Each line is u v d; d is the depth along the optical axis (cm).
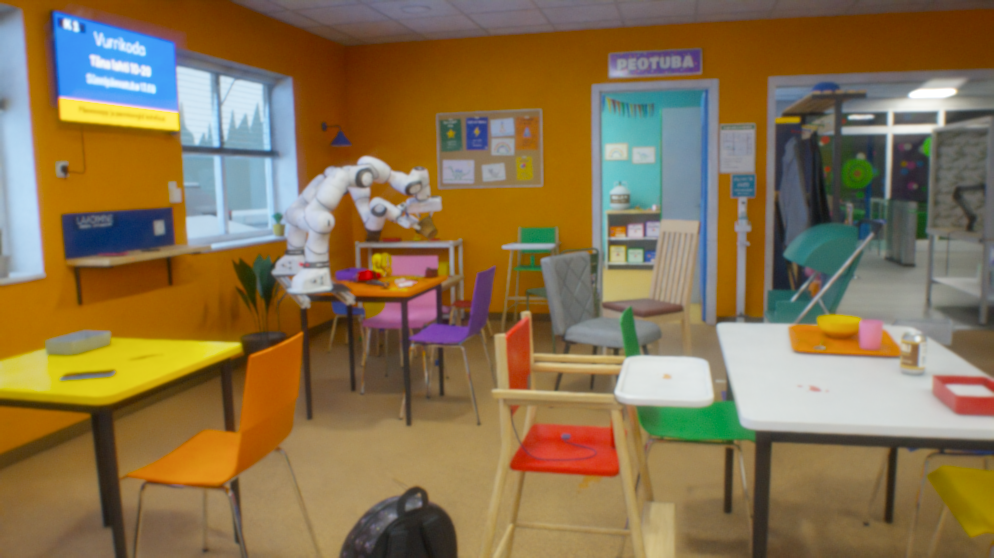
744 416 173.1
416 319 476.8
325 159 675.9
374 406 441.4
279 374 227.9
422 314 490.1
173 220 468.1
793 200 549.8
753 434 249.6
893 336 254.6
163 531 281.8
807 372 210.5
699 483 318.3
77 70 380.5
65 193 384.2
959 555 248.6
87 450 371.9
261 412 220.7
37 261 370.2
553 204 685.1
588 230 680.7
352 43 701.2
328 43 677.9
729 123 640.4
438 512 206.1
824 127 493.6
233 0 525.7
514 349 204.0
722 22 631.0
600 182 672.8
